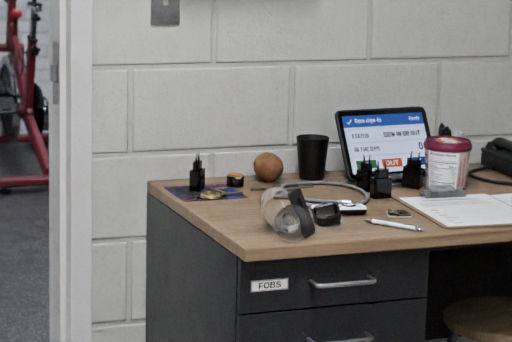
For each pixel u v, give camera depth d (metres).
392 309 2.855
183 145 3.288
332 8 3.362
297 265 2.754
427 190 3.158
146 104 3.234
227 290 2.783
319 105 3.399
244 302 2.727
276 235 2.785
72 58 3.135
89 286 3.256
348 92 3.421
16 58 7.099
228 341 2.792
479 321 3.230
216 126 3.309
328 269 2.781
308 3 3.336
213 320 2.871
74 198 3.200
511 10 3.552
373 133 3.309
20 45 7.328
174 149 3.284
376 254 2.816
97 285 3.275
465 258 3.628
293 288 2.761
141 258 3.303
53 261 3.398
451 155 3.212
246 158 3.354
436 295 3.617
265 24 3.306
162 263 3.184
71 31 3.122
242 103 3.323
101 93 3.190
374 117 3.324
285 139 3.383
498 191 3.254
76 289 3.245
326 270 2.780
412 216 2.980
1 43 7.323
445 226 2.886
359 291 2.818
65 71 3.183
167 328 3.173
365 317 2.835
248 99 3.326
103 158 3.223
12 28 7.212
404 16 3.437
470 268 3.640
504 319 3.251
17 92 7.199
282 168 3.284
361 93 3.435
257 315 2.743
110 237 3.265
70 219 3.212
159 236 3.196
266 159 3.268
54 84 3.182
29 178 6.516
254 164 3.294
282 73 3.346
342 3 3.369
